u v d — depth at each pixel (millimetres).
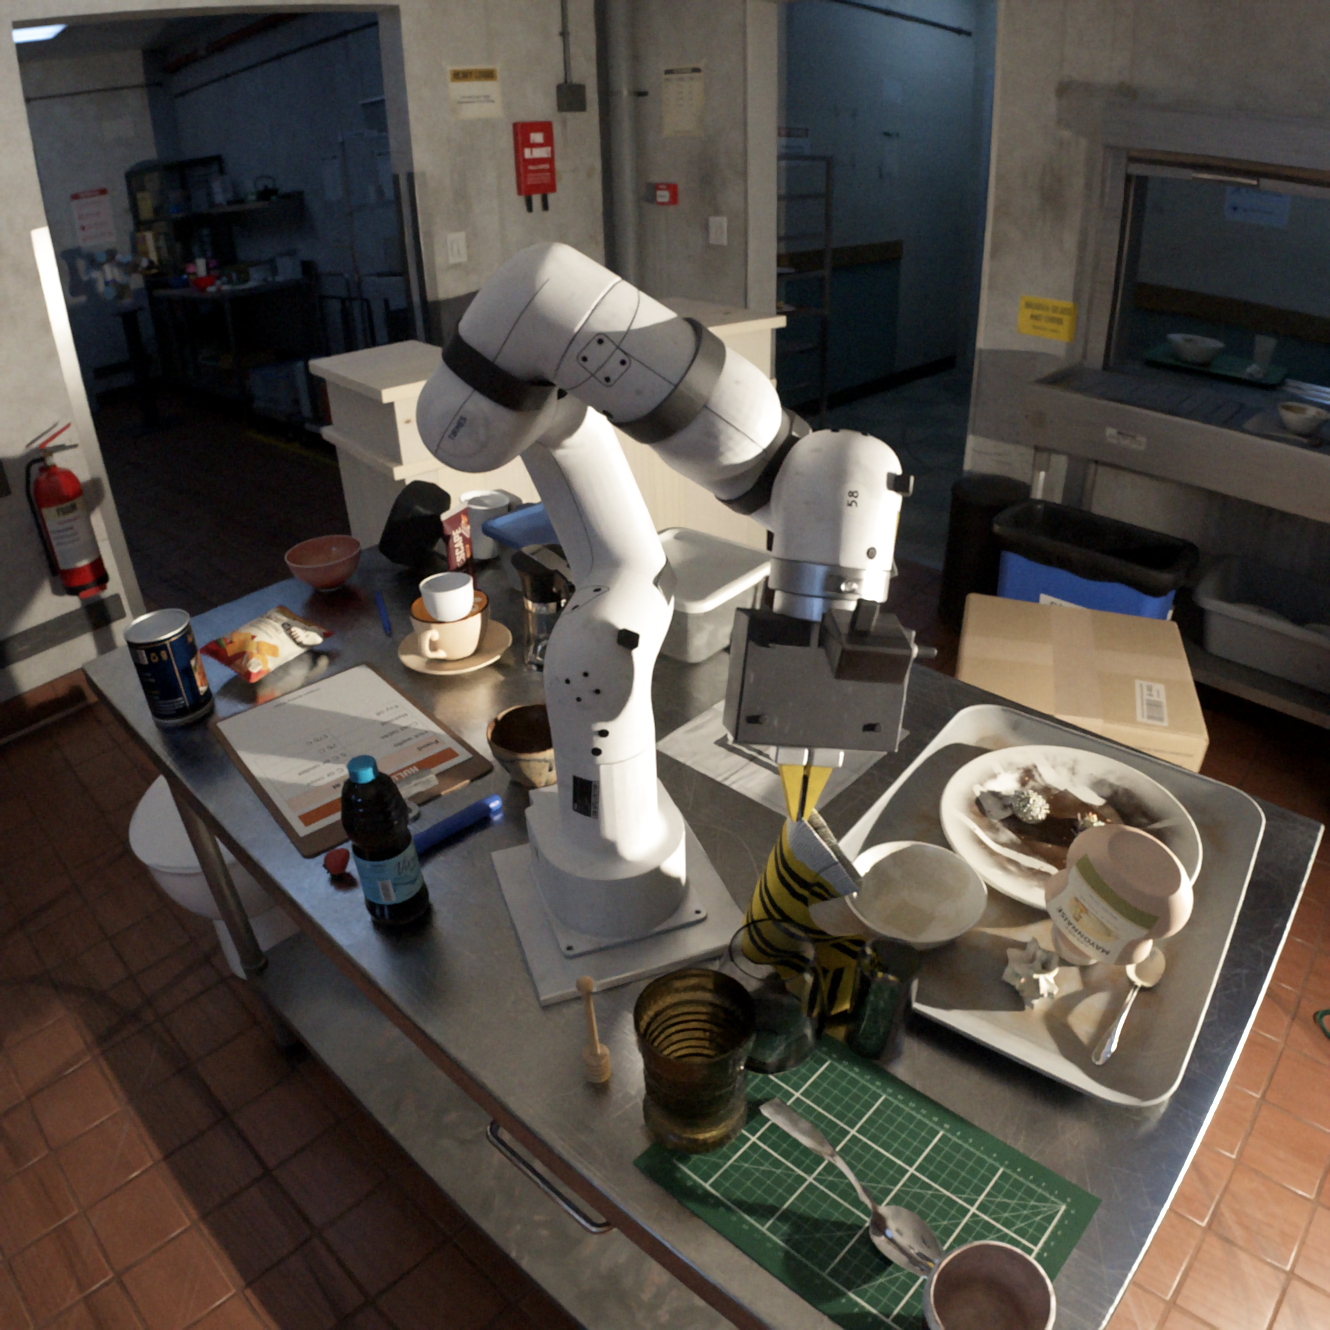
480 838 908
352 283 5402
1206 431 2069
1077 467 2903
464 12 2917
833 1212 563
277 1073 1659
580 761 700
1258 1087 1521
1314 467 1915
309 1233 1376
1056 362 2802
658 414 538
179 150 6371
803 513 566
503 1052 688
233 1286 1284
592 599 691
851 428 5148
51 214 5862
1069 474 2933
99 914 2019
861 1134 613
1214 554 2687
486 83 3102
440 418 576
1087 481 2816
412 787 963
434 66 2929
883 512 563
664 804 810
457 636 1157
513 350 550
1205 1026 667
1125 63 2236
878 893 803
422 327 3389
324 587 1388
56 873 2138
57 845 2232
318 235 5458
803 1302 512
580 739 689
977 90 5476
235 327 6729
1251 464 2022
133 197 6264
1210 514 2647
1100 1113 611
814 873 649
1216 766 2386
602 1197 587
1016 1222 544
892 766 988
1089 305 2646
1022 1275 470
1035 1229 538
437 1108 1330
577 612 677
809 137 4500
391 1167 1493
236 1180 1454
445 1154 1261
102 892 2084
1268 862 821
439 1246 1369
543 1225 1165
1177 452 2143
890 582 3420
